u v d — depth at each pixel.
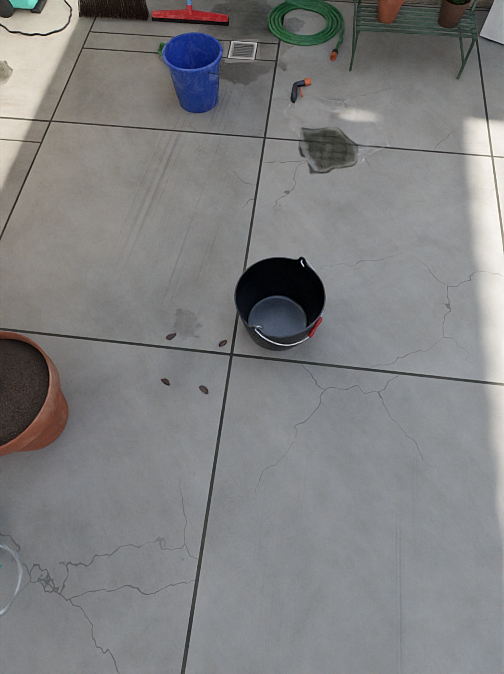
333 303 1.879
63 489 1.586
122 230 2.047
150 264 1.970
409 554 1.488
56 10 2.737
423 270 1.940
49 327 1.849
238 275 1.941
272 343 1.672
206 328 1.839
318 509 1.549
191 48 2.270
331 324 1.839
